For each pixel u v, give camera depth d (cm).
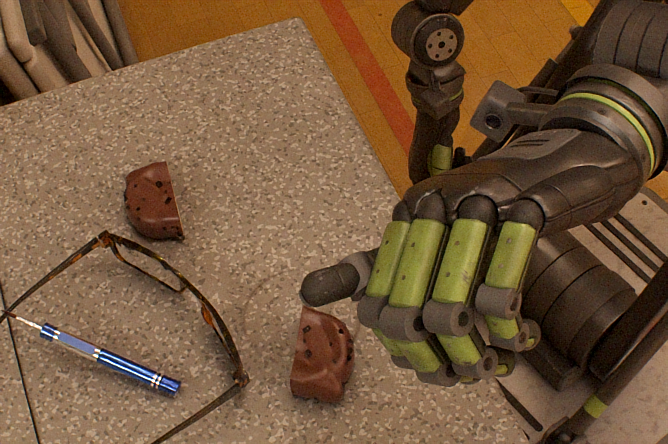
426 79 118.4
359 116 194.7
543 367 132.3
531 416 130.4
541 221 43.7
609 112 49.6
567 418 125.5
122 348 63.2
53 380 62.0
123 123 74.0
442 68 118.0
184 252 67.2
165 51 207.2
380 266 47.0
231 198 69.6
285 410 60.3
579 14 208.8
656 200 149.7
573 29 131.9
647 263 143.1
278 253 66.9
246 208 69.1
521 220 43.4
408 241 45.8
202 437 59.5
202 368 62.2
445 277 43.9
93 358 60.9
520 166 46.3
